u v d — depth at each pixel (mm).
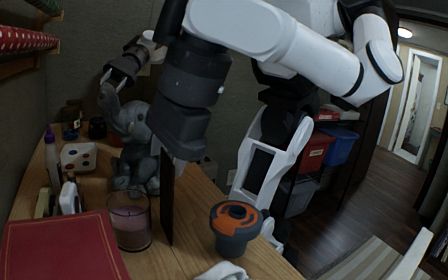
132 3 871
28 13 427
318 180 2097
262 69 631
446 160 1623
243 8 222
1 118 355
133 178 529
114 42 907
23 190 428
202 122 329
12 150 426
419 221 1743
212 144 1380
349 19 454
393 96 3739
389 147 3902
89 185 532
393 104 3760
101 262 202
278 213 1609
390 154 3723
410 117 4195
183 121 309
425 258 1236
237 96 1341
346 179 2219
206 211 531
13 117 437
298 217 1781
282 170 689
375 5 402
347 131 1725
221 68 284
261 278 365
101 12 817
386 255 1335
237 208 410
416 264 369
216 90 306
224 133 1393
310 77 304
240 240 362
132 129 457
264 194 694
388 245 1441
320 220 1761
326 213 1860
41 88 732
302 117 699
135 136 477
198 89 287
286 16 232
